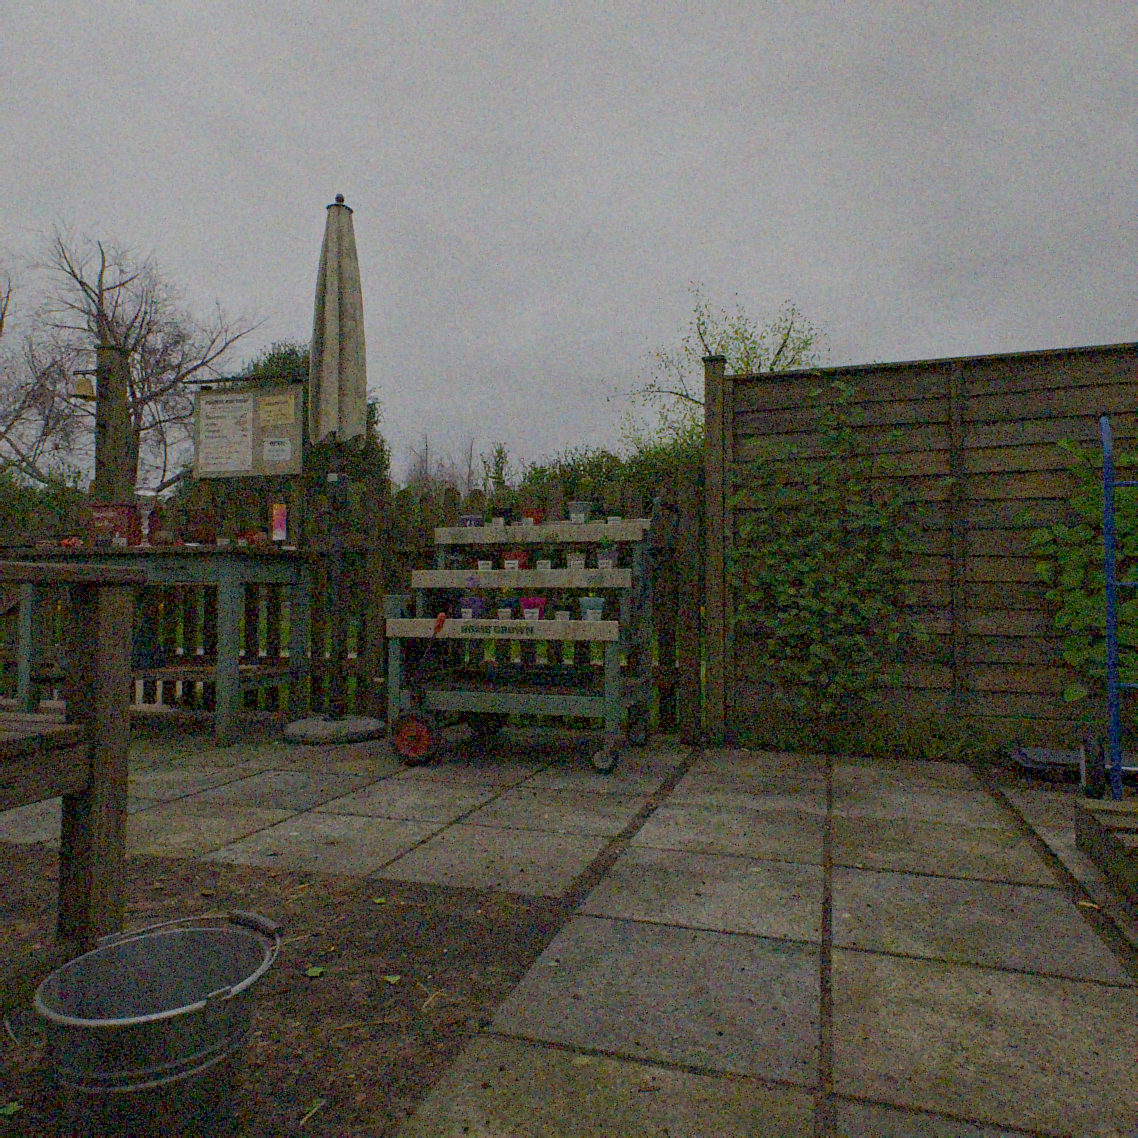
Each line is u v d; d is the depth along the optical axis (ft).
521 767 9.725
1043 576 10.073
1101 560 9.908
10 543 14.806
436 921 5.223
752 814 7.707
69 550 11.833
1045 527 10.330
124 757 3.792
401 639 10.158
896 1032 3.927
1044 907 5.516
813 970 4.550
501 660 12.339
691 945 4.849
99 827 3.666
